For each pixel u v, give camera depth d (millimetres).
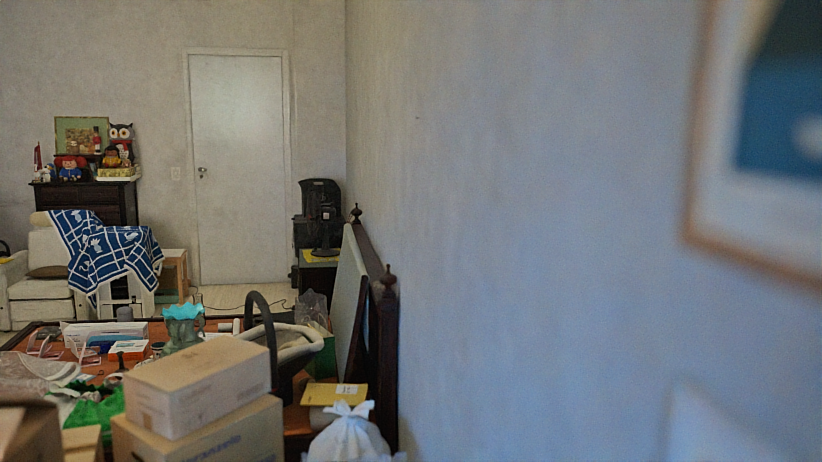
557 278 947
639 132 707
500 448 1248
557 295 948
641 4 698
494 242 1260
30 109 5279
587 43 832
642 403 713
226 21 5380
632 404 735
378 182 3226
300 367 2842
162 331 3831
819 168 436
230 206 5719
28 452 1539
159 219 5640
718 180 543
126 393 2037
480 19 1328
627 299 741
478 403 1403
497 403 1262
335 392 2768
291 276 5753
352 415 2304
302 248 5199
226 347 2253
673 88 641
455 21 1544
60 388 2660
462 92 1490
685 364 630
